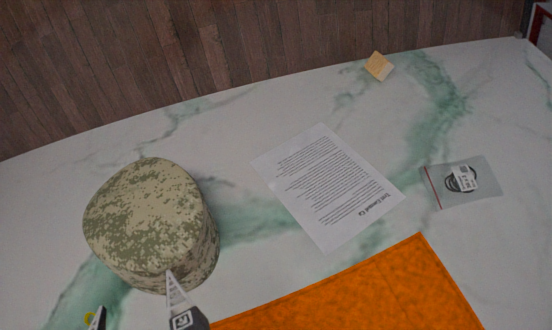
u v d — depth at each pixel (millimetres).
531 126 522
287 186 527
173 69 662
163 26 592
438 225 437
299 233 469
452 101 599
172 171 443
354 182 512
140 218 394
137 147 646
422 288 378
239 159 581
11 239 528
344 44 695
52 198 588
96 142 681
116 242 375
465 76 644
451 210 448
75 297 436
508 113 554
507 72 637
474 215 434
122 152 643
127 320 406
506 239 396
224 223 499
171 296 264
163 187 424
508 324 317
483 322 330
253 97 691
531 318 311
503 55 682
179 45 628
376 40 700
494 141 517
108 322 405
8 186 638
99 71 624
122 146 656
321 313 383
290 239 465
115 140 673
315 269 429
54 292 443
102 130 706
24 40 525
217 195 536
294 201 506
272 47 672
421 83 646
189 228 383
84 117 690
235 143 609
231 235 483
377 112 608
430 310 357
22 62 555
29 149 710
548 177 443
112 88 659
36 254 498
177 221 388
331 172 532
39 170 655
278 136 604
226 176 560
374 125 587
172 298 264
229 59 673
